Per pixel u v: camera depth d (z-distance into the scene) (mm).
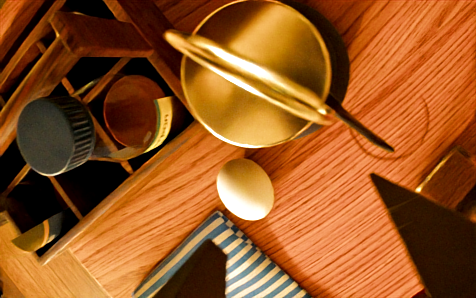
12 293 1731
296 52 131
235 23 134
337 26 310
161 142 275
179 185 370
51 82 201
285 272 361
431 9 289
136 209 387
